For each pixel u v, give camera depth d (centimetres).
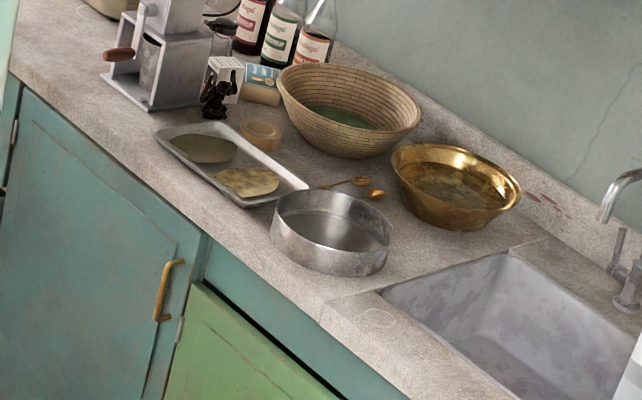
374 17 273.9
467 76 259.7
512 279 237.1
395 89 265.0
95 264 248.3
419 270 223.9
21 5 277.9
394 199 243.7
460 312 235.1
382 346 201.5
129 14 251.5
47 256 259.1
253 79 265.0
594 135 241.7
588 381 229.0
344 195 230.2
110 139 239.8
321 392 212.1
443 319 232.3
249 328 222.4
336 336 207.5
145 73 253.5
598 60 238.6
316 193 229.7
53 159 252.7
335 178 245.1
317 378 270.3
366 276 218.0
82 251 250.6
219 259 227.1
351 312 207.5
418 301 223.8
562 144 246.8
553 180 245.3
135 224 238.0
